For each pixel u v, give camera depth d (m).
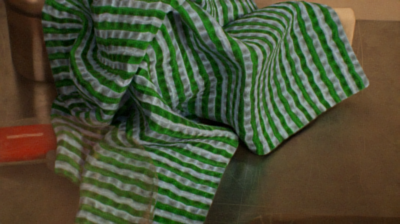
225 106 0.802
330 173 0.786
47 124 0.795
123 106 0.793
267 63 0.780
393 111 0.843
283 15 0.807
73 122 0.799
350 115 0.838
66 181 0.772
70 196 0.761
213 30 0.742
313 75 0.837
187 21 0.740
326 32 0.834
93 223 0.731
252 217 0.750
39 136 0.784
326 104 0.839
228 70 0.783
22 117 0.825
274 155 0.800
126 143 0.753
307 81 0.836
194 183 0.768
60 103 0.800
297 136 0.817
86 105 0.788
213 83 0.796
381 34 0.922
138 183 0.756
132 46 0.730
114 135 0.756
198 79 0.780
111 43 0.746
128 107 0.797
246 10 0.830
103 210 0.739
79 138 0.782
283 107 0.818
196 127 0.765
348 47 0.839
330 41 0.836
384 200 0.766
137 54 0.729
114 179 0.757
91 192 0.746
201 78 0.782
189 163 0.783
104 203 0.742
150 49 0.742
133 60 0.730
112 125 0.808
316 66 0.837
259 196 0.766
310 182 0.778
